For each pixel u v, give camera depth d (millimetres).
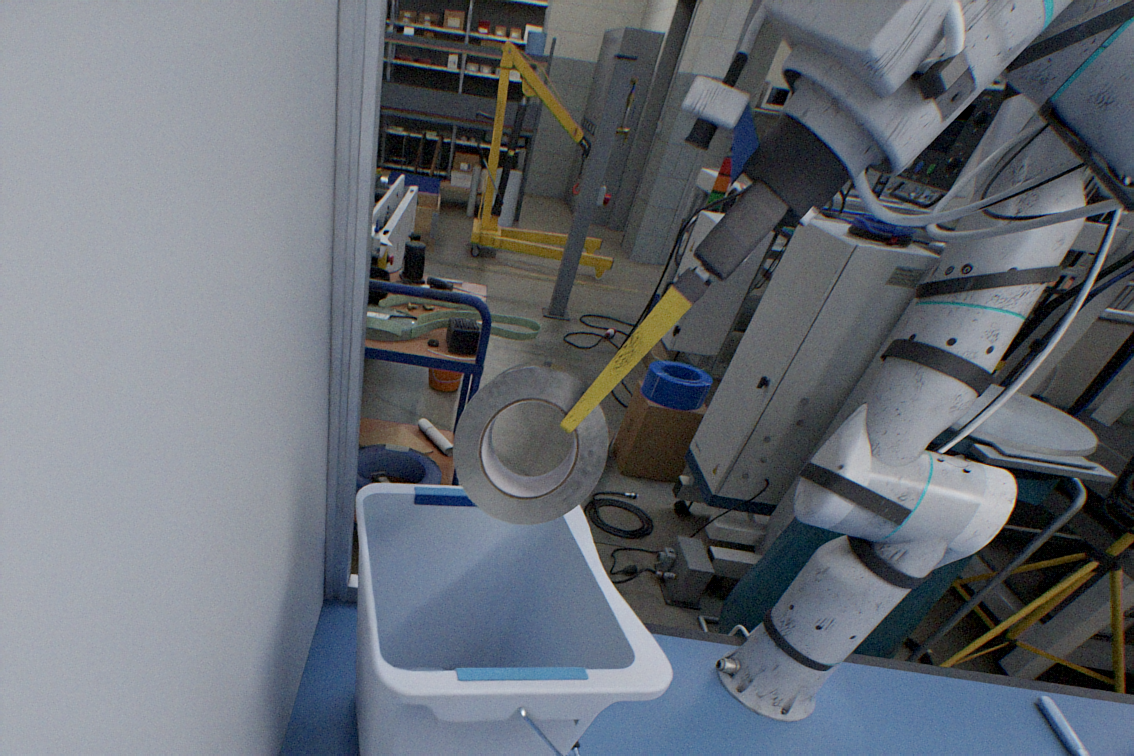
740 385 2268
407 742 585
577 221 4332
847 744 951
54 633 238
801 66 335
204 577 408
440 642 875
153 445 301
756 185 366
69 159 206
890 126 325
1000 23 296
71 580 245
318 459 790
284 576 679
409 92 6744
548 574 732
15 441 199
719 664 1012
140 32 237
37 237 195
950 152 1551
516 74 7958
